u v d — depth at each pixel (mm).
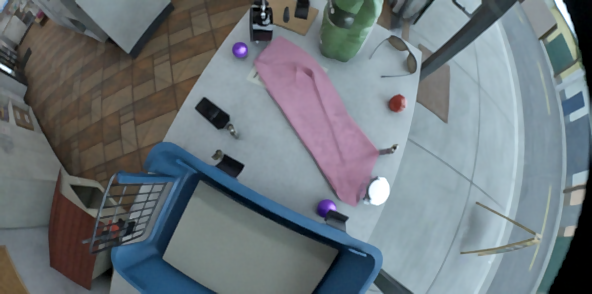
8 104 812
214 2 1426
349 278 317
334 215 342
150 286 291
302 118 476
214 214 405
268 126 476
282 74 501
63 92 1315
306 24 534
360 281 285
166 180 377
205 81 504
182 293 324
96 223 213
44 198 740
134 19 1110
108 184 226
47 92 1337
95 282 744
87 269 650
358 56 514
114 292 370
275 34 531
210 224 400
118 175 236
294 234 394
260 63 496
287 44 522
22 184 526
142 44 1326
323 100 479
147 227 426
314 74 479
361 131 461
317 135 467
